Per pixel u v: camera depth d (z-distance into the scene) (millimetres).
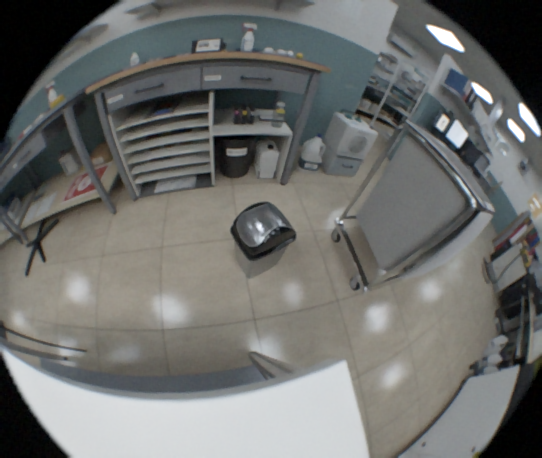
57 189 743
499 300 1322
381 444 498
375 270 1090
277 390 103
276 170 1297
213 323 787
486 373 551
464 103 742
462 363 786
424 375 750
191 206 1086
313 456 73
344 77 1016
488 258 1754
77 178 830
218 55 435
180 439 67
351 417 94
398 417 600
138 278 805
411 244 606
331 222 1215
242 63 517
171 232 973
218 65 499
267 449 75
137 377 416
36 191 691
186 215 1047
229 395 97
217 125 897
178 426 74
